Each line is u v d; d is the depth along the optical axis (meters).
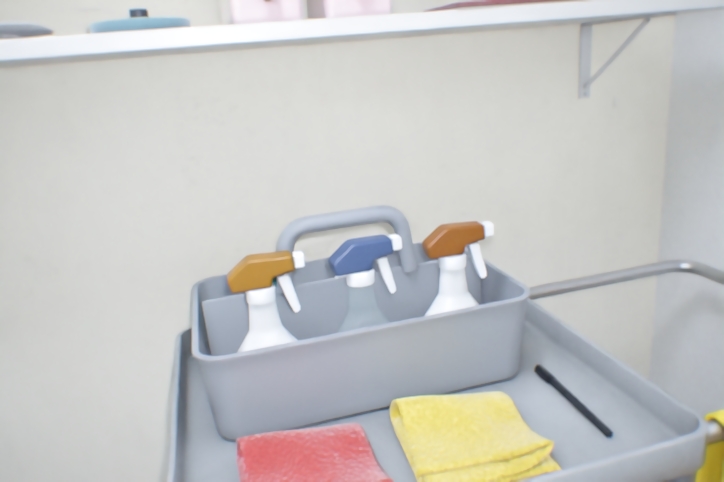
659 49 1.088
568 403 0.682
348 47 0.935
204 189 0.933
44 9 0.811
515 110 1.042
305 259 1.010
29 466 0.976
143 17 0.696
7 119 0.834
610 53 1.063
